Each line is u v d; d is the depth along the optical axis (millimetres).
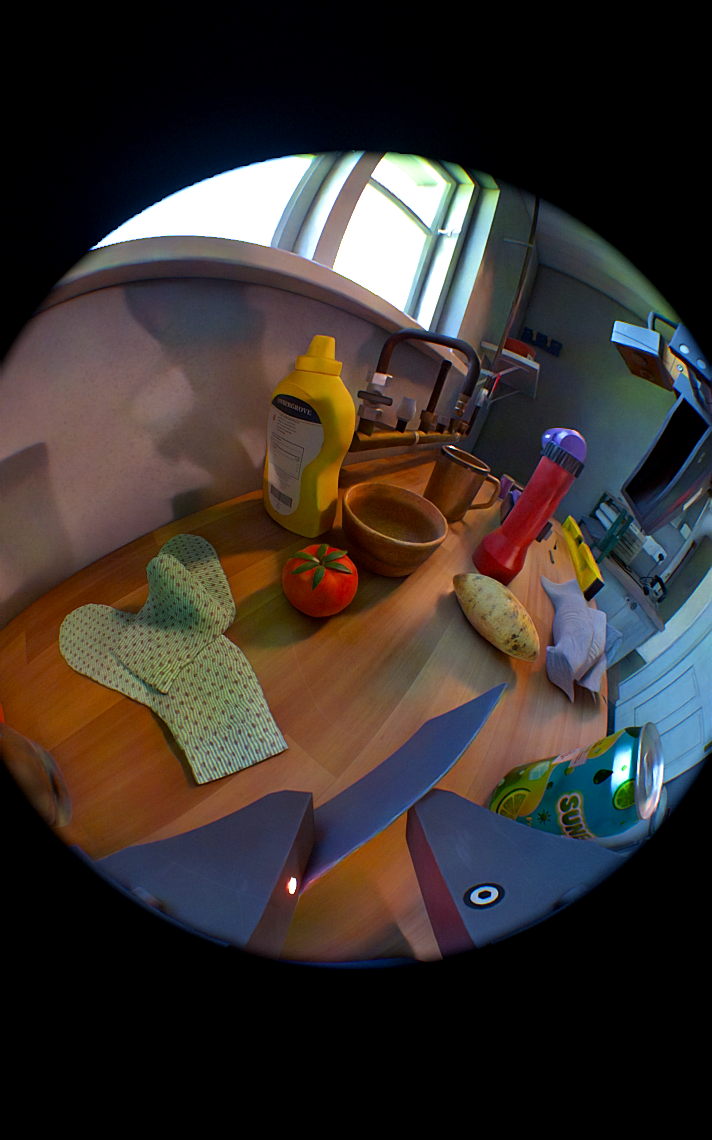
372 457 474
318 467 197
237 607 173
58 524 102
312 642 169
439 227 162
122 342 72
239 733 107
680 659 484
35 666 59
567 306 400
